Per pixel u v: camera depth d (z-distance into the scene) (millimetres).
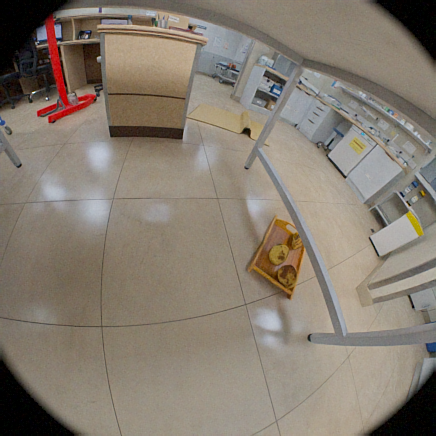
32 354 180
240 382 382
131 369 315
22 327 208
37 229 419
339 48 217
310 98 2384
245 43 3539
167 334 432
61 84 733
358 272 930
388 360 501
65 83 1375
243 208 903
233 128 1586
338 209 1373
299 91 2247
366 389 372
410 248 832
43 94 1105
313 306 659
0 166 424
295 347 510
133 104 787
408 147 1274
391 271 680
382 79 204
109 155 813
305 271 778
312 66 457
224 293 588
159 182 816
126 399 242
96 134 893
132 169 808
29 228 400
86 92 1361
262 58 1872
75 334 304
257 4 184
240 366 423
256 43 1738
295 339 534
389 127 1496
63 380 190
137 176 790
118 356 326
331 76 401
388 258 1064
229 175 1046
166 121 977
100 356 300
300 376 424
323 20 143
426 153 1025
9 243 317
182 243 660
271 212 964
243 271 673
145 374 321
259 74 2003
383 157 1432
